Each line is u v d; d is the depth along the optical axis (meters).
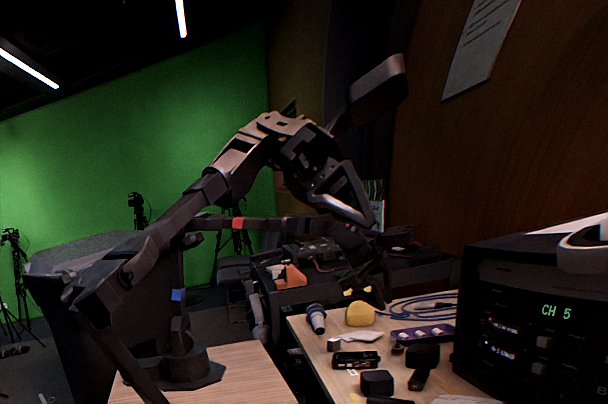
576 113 1.238
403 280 1.451
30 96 5.540
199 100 5.503
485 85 1.491
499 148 1.414
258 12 4.908
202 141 5.664
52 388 3.883
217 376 1.232
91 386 2.526
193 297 5.717
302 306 2.202
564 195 1.236
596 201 1.177
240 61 5.252
